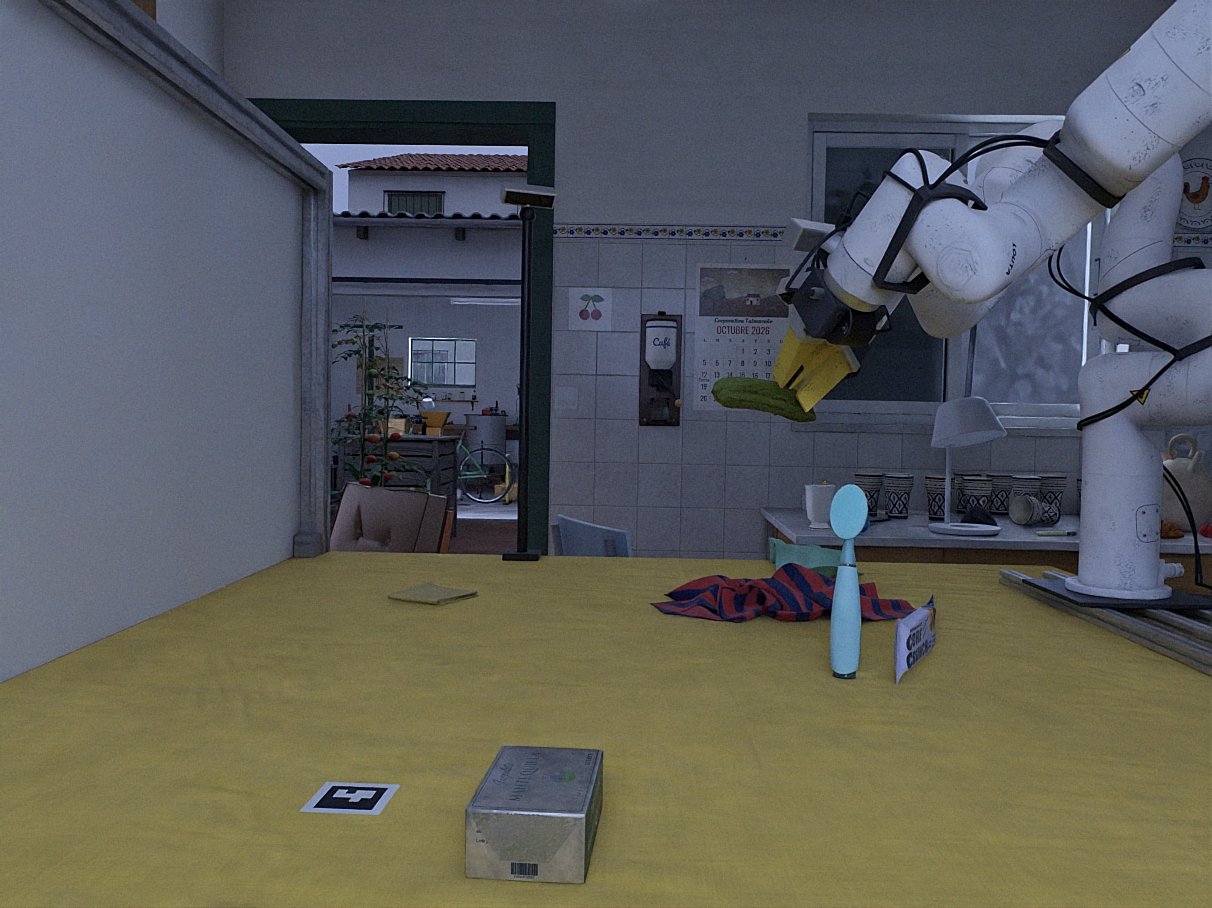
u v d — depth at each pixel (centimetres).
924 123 344.1
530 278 165.4
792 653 103.8
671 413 338.9
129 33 99.2
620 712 82.0
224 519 135.6
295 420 164.4
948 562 263.5
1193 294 123.5
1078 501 338.1
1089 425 129.4
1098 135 76.2
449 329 1468.4
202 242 126.7
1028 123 343.2
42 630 93.1
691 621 119.0
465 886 51.3
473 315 1466.6
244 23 340.2
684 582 146.9
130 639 104.2
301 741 73.2
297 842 56.2
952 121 342.7
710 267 338.0
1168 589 127.1
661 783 66.3
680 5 335.9
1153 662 103.0
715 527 341.9
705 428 340.6
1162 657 105.3
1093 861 55.8
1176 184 128.1
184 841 56.0
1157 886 52.9
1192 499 283.3
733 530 341.7
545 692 87.4
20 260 88.6
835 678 94.1
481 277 965.1
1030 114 334.1
